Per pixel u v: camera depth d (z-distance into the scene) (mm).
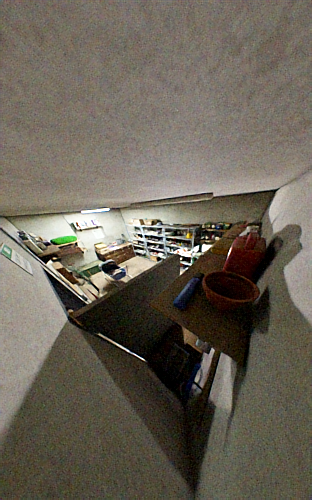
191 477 257
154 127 116
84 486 111
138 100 85
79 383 217
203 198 1049
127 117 100
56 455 113
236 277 383
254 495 114
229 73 73
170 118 106
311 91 91
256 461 127
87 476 119
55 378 184
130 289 705
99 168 212
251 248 423
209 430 284
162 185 446
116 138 128
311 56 67
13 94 73
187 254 3165
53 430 127
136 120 104
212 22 51
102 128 111
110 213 4085
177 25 51
